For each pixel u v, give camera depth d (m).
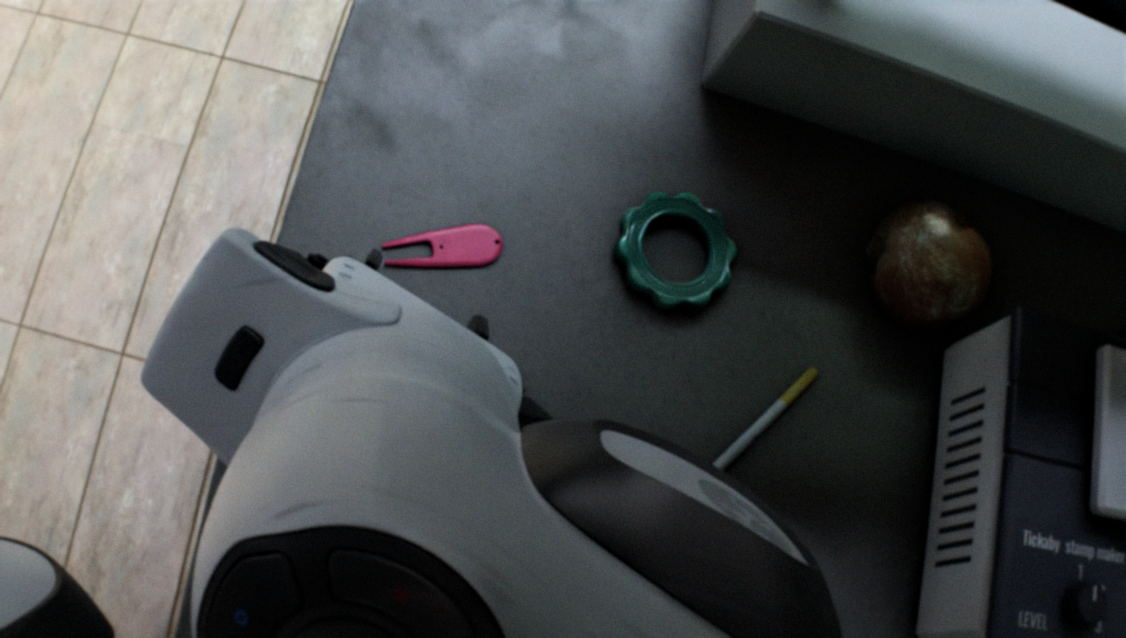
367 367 0.317
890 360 0.818
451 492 0.242
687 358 0.777
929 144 0.854
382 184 0.759
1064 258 0.892
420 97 0.785
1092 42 0.823
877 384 0.810
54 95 1.623
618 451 0.297
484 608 0.221
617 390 0.757
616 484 0.275
